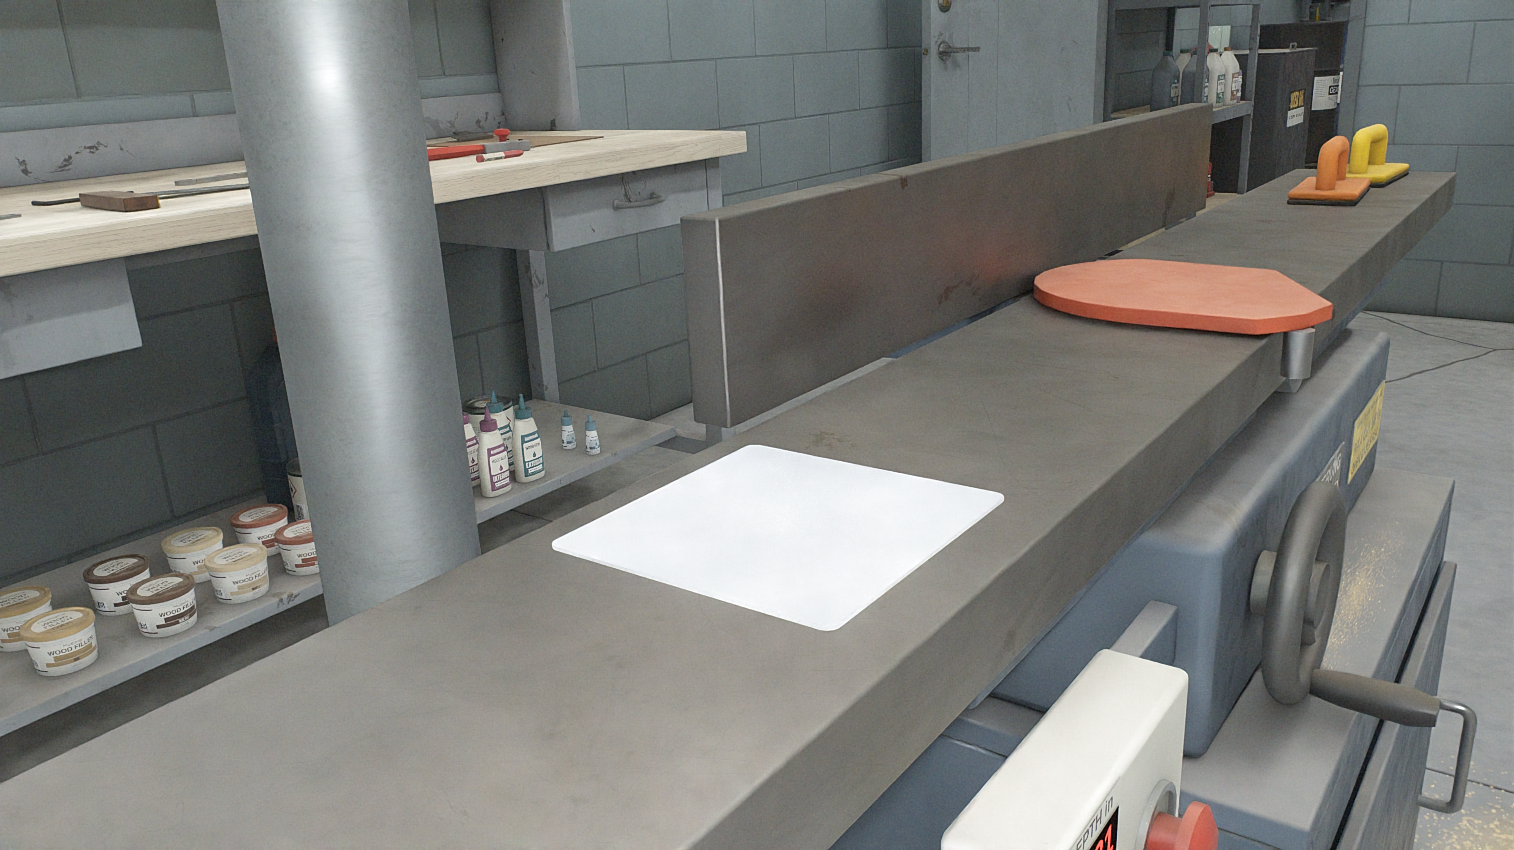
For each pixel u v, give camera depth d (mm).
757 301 676
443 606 479
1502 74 3867
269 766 375
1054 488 571
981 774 811
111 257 1450
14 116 1976
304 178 643
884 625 446
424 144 691
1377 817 871
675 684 412
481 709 402
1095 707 545
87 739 1928
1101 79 4826
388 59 650
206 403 2327
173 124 2177
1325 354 1077
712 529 538
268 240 666
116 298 1514
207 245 2208
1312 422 902
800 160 3878
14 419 2046
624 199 2261
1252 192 1512
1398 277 4219
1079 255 1077
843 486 582
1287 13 8773
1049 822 467
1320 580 751
